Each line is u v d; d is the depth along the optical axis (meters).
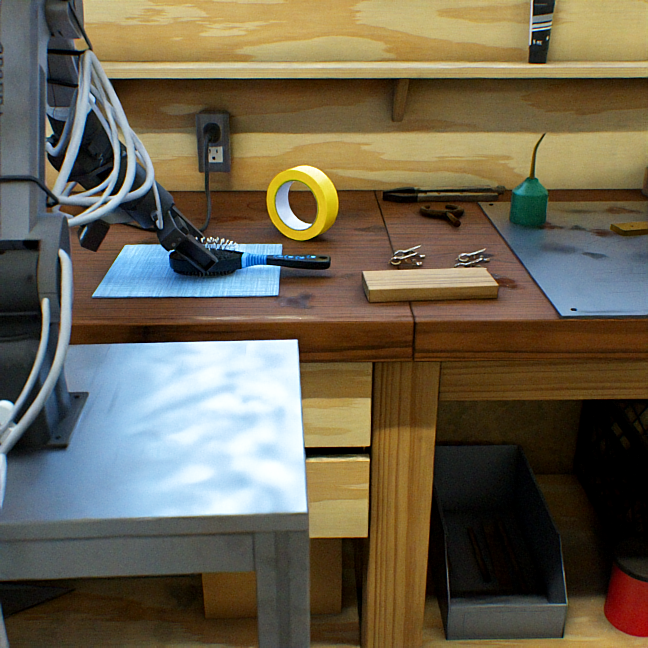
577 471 1.823
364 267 1.171
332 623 1.420
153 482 0.623
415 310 1.024
